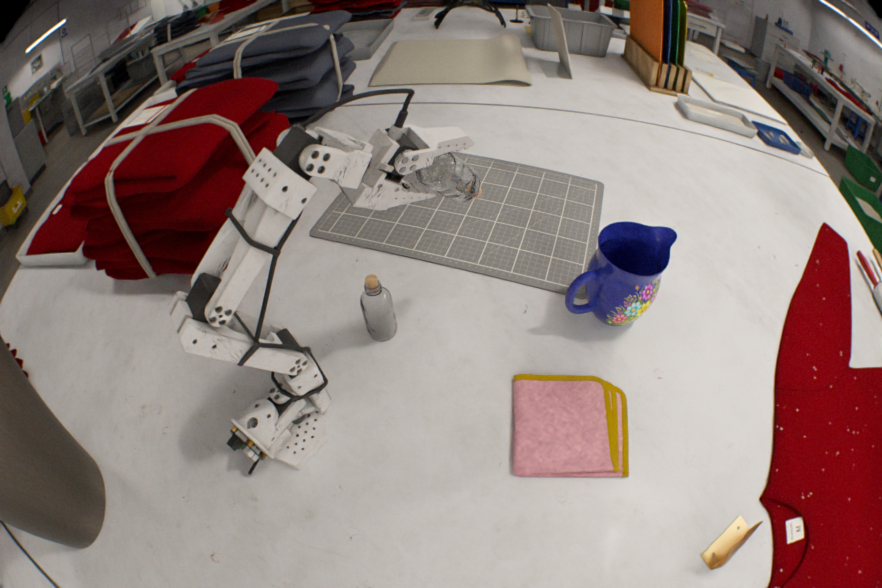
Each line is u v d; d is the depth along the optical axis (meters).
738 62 2.820
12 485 0.221
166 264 0.599
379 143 0.333
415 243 0.678
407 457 0.478
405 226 0.703
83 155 3.226
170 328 0.595
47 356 0.559
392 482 0.460
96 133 3.581
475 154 0.837
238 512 0.430
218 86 0.600
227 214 0.312
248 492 0.447
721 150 0.895
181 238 0.594
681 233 0.695
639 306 0.513
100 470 0.441
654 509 0.423
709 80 1.209
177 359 0.560
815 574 0.306
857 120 3.417
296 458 0.461
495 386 0.531
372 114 0.966
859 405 0.448
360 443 0.489
